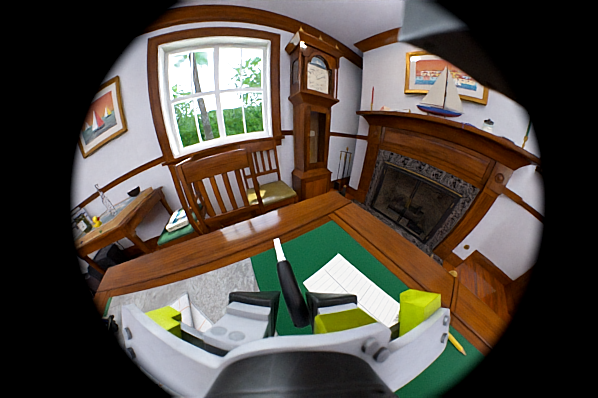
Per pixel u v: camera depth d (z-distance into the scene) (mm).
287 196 979
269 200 908
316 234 250
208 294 114
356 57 856
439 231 754
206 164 415
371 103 932
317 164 1325
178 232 519
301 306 67
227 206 1195
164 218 727
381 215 1412
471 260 511
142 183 453
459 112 316
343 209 330
